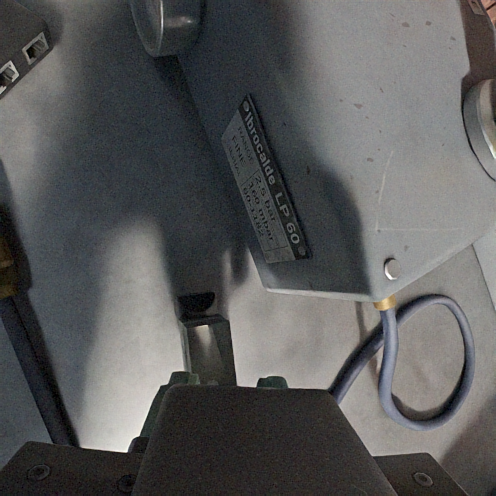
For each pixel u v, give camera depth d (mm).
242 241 187
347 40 103
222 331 134
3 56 135
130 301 160
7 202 146
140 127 177
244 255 186
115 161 169
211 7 120
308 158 96
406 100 108
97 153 166
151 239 169
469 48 134
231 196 171
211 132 167
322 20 100
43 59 163
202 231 179
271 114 107
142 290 163
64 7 172
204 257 177
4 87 147
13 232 145
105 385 148
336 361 195
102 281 156
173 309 166
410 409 210
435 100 115
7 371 134
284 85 95
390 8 116
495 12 205
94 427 143
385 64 108
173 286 169
